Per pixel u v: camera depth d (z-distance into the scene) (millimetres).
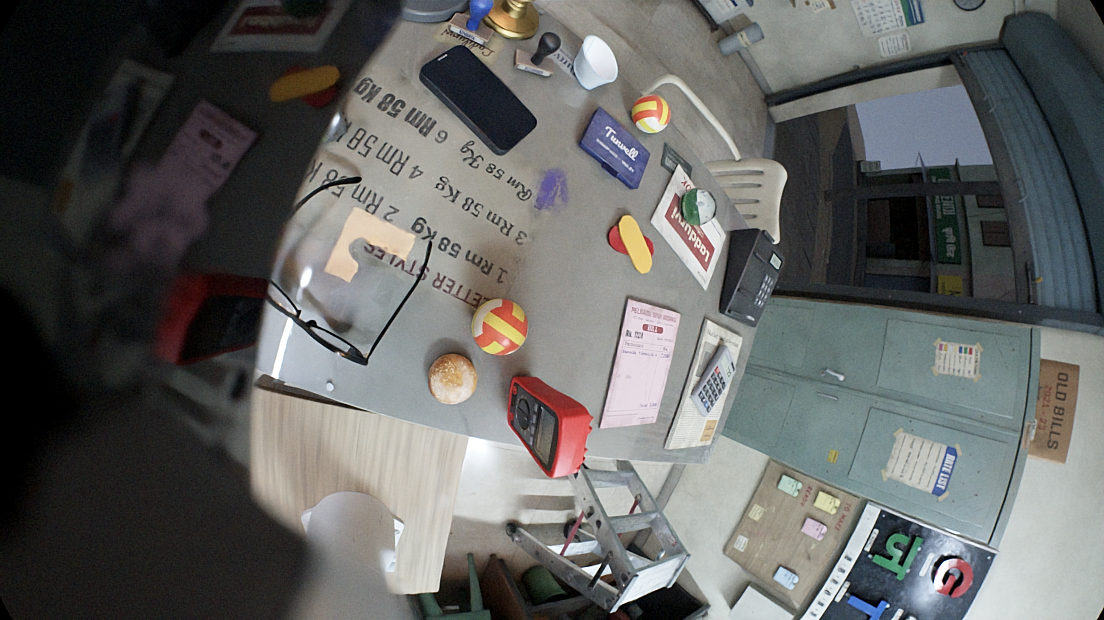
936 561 479
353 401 277
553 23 325
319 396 371
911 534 653
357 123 239
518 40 307
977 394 479
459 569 1276
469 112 280
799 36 1564
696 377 563
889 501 652
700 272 532
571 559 1695
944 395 605
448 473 466
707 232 533
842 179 5115
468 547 1291
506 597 1114
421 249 297
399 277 289
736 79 2059
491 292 343
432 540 460
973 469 405
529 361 380
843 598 756
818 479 1226
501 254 343
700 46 1755
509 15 274
